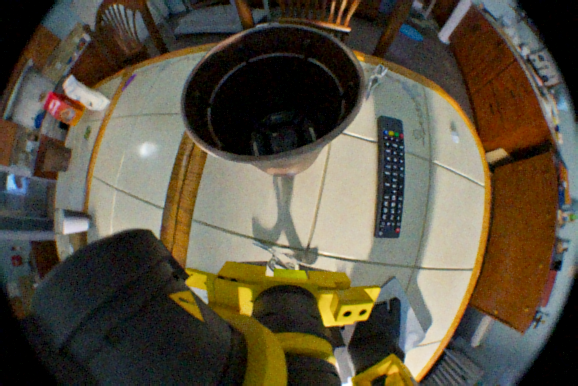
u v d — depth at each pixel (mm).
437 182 247
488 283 582
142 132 307
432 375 605
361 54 283
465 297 210
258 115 266
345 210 258
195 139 116
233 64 160
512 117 410
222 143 161
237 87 190
